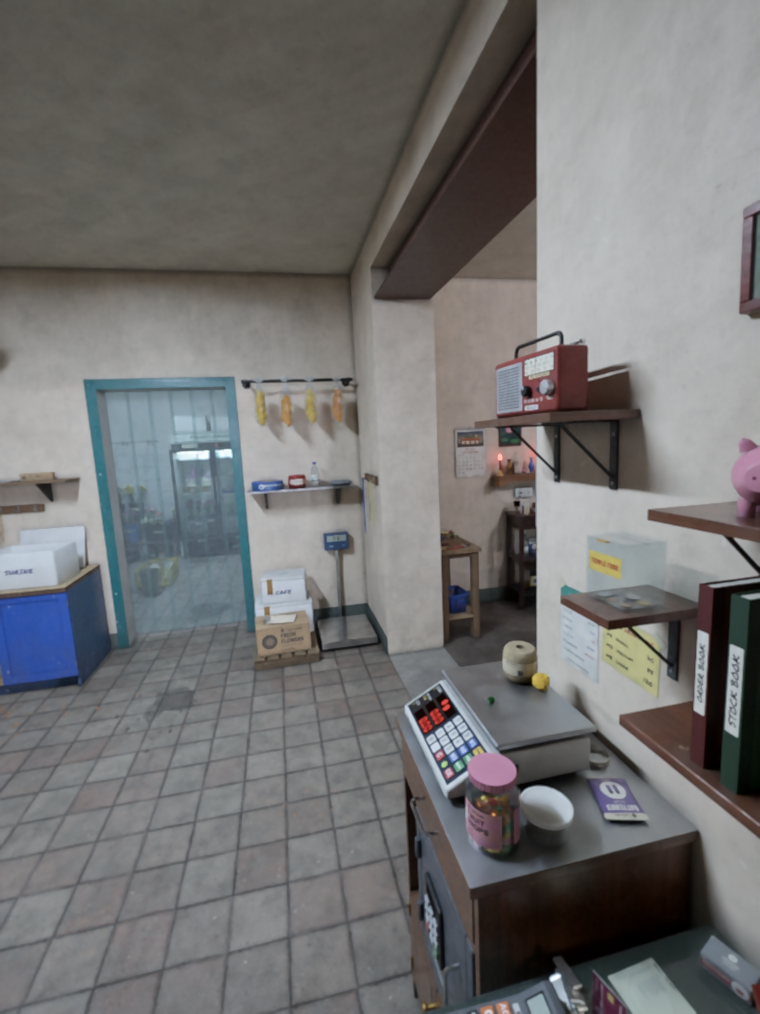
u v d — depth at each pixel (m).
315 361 3.954
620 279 0.942
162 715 2.896
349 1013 1.339
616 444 0.982
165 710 2.950
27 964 1.510
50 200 2.555
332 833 1.959
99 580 3.765
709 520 0.599
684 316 0.804
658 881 0.857
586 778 0.982
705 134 0.741
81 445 3.662
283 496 4.043
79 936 1.590
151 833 2.005
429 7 1.521
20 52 1.614
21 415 3.550
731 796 0.564
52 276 3.476
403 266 2.630
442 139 1.839
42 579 3.201
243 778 2.310
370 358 3.366
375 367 3.254
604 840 0.841
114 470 3.904
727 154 0.709
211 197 2.605
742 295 0.685
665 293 0.838
